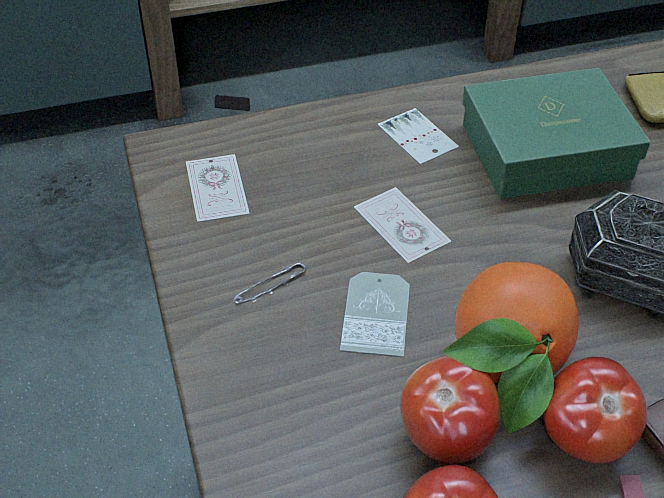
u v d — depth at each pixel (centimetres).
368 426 74.6
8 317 179.6
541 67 107.7
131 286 185.2
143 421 163.8
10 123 216.8
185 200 92.3
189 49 240.4
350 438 73.8
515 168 89.5
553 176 91.9
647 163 96.4
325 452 73.0
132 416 164.5
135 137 98.8
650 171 95.5
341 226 89.9
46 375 170.4
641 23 249.5
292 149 97.6
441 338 80.7
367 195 92.9
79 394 167.6
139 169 95.4
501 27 229.7
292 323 81.7
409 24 248.6
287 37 244.3
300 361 78.9
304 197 92.7
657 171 95.5
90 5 193.9
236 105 224.1
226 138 98.8
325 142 98.4
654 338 80.8
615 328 81.5
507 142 90.9
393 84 230.6
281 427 74.5
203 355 79.3
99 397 167.2
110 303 182.1
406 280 85.2
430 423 68.3
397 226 89.9
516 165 89.3
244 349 79.8
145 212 91.1
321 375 78.0
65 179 206.4
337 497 70.3
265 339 80.5
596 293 84.3
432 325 81.7
